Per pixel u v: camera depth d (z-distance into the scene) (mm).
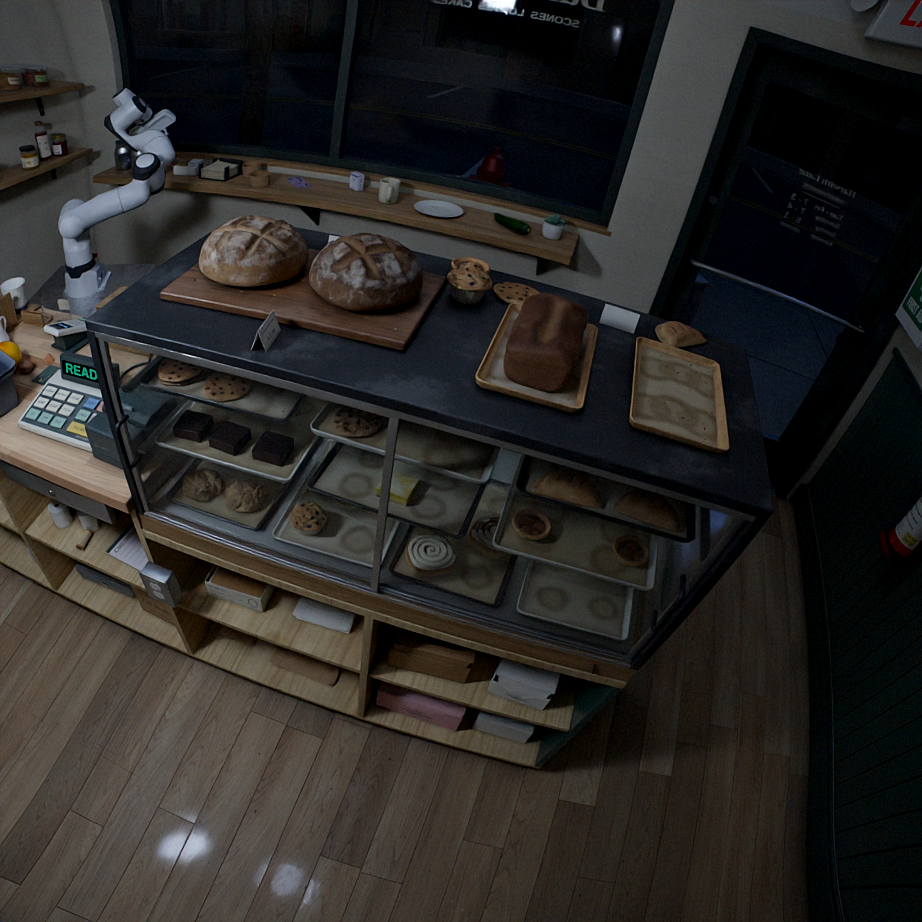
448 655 1475
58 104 2182
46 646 1803
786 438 2849
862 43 1488
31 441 1295
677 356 1069
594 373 987
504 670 1491
